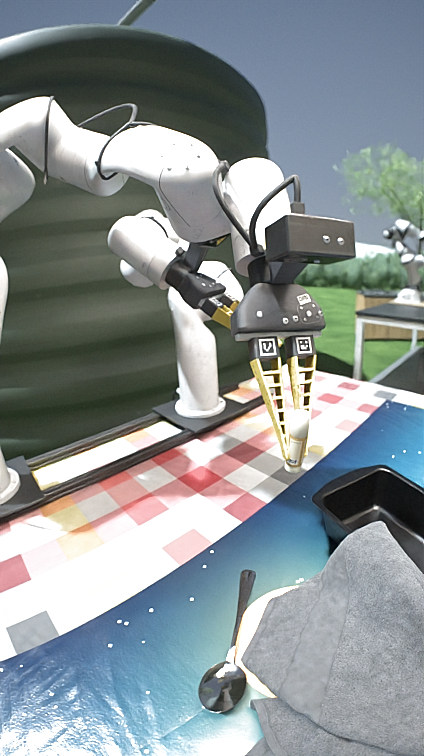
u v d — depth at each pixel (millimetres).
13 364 1304
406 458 581
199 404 777
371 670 198
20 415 1365
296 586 349
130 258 510
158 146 293
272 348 325
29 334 1256
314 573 365
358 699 174
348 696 181
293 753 138
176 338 754
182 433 720
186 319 713
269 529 452
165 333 1521
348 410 813
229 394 971
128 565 395
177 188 298
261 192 326
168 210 343
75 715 184
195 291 469
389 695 168
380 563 275
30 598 325
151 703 211
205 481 578
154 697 218
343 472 567
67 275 1242
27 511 488
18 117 311
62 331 1295
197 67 1265
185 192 302
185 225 364
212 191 317
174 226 380
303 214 257
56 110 332
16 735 133
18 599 320
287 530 446
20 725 150
